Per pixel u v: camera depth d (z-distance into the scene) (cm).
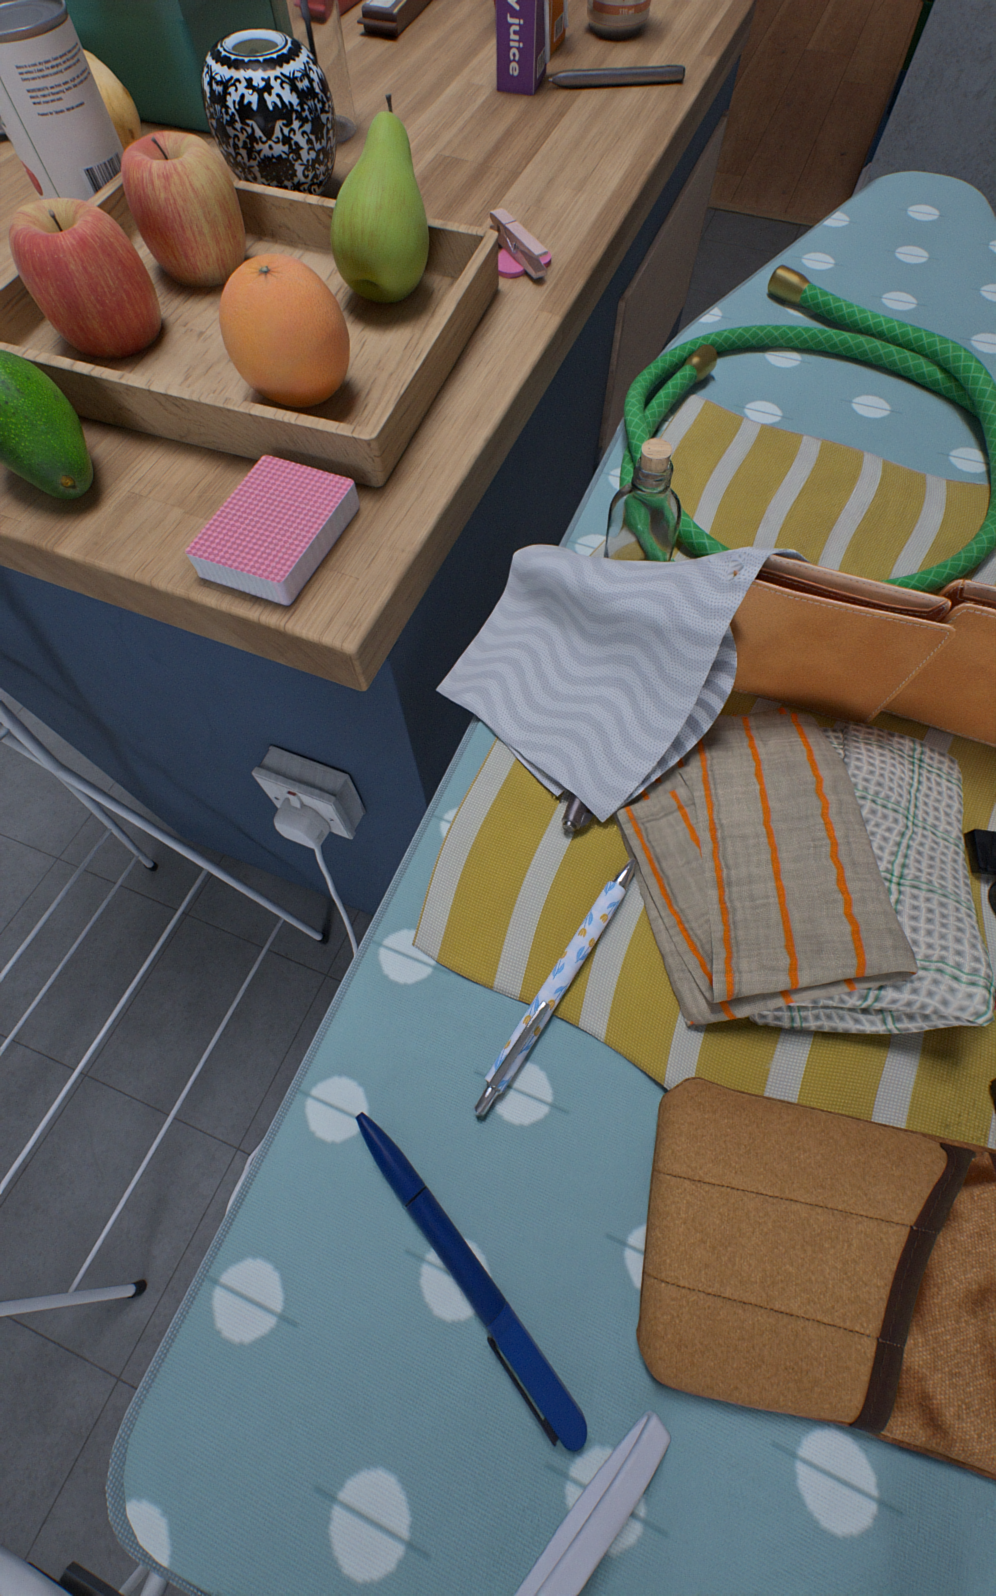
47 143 47.7
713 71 67.3
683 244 80.1
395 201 43.0
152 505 40.0
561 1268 25.9
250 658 47.4
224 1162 104.1
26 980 116.4
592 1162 27.5
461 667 40.2
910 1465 23.6
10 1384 92.8
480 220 54.6
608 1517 21.4
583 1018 29.8
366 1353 24.8
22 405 36.4
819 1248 24.6
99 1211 101.3
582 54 68.0
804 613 30.7
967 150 197.1
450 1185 27.1
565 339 51.1
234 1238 26.3
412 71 66.3
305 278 37.6
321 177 53.6
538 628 38.6
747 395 49.6
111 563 38.0
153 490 40.6
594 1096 28.6
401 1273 25.8
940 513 44.1
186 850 89.3
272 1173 27.3
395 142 43.6
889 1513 23.0
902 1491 23.3
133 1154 104.6
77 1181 103.1
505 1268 25.9
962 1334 23.8
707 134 74.8
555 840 33.8
